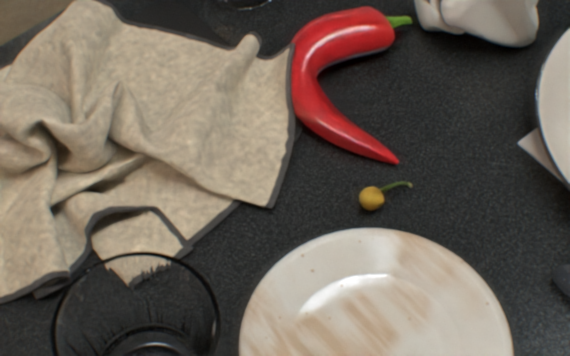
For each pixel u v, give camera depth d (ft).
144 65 2.777
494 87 2.748
